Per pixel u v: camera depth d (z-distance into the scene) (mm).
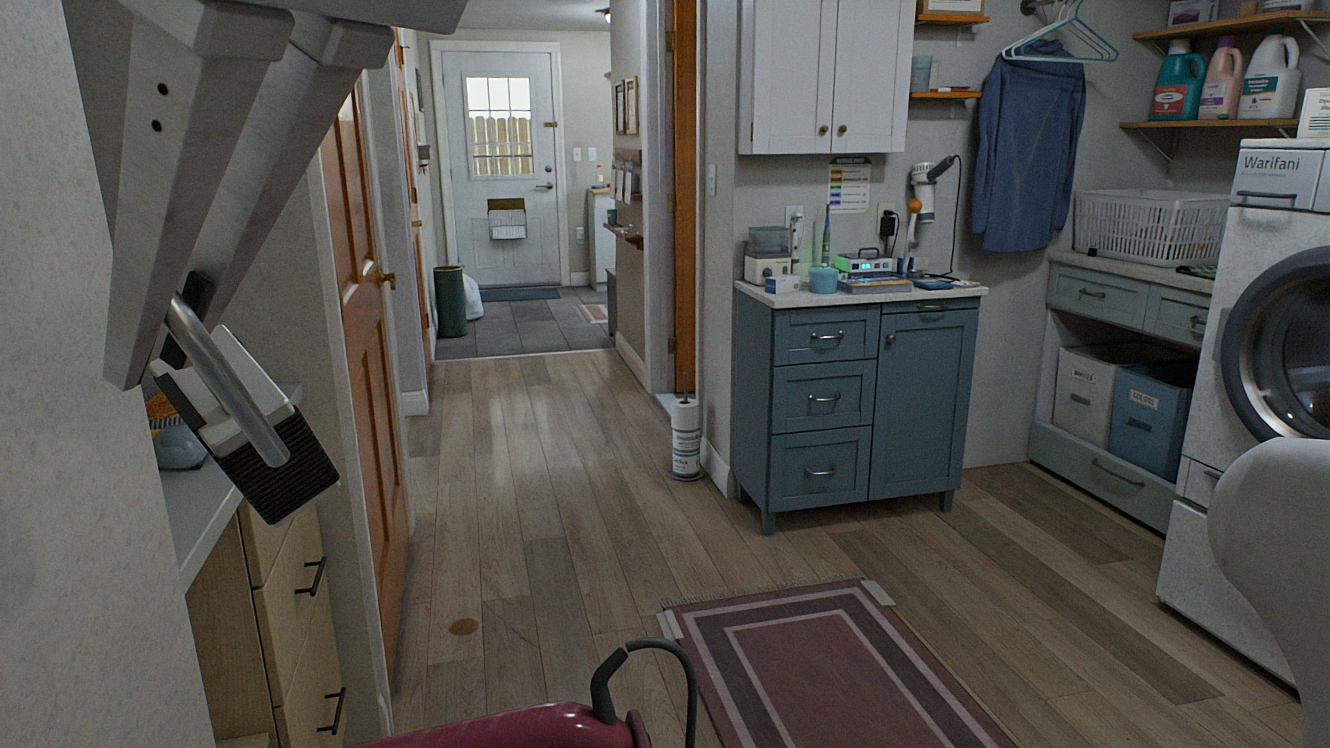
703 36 2952
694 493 3136
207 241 219
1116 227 2900
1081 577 2525
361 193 2299
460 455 3527
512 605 2397
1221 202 2692
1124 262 2863
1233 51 2704
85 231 601
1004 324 3201
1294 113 2691
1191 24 2743
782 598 2413
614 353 5156
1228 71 2738
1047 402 3339
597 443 3654
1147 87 3062
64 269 565
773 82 2560
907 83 2665
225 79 172
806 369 2618
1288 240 1885
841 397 2688
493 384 4531
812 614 2331
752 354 2749
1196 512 2189
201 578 1192
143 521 661
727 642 2206
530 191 7167
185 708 718
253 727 1279
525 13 5892
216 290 224
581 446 3621
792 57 2553
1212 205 2686
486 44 6726
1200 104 2818
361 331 2024
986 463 3373
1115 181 3144
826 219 2794
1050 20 2887
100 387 605
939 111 2878
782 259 2724
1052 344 3262
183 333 217
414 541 2781
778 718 1917
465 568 2605
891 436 2782
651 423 3900
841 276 2691
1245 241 1989
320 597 1613
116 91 1367
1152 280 2682
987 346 3210
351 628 1746
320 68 197
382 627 1895
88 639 558
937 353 2734
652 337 4240
